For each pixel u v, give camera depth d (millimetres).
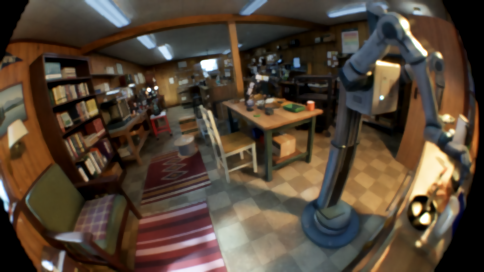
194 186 1725
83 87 1319
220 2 1638
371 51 313
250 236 1061
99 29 1248
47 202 453
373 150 1726
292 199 1351
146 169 2180
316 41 3264
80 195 893
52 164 753
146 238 1050
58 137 810
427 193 188
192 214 1330
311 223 1016
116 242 708
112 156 1795
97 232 644
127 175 2048
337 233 837
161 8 1428
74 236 427
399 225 186
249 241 1018
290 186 1520
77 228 613
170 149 2765
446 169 175
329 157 887
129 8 1135
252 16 2253
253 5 1720
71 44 1129
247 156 2215
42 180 493
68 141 967
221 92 4108
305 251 841
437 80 245
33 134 563
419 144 975
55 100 799
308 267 716
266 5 1865
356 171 1468
